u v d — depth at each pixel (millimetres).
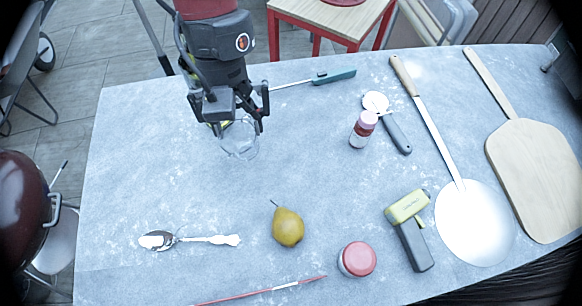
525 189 574
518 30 1335
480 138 645
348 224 540
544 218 544
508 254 511
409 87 690
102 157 598
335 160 607
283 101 683
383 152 619
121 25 2202
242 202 557
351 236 529
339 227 537
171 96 684
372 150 621
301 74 727
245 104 441
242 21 324
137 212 541
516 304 592
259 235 527
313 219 544
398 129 626
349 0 889
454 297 1004
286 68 736
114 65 1969
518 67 778
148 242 510
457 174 588
